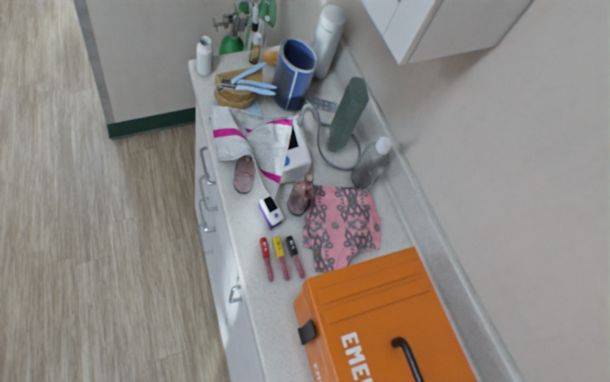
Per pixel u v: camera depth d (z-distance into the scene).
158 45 1.606
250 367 0.947
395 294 0.651
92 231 1.715
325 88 1.041
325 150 0.940
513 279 0.636
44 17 2.341
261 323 0.729
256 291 0.758
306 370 0.696
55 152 1.892
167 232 1.747
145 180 1.864
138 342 1.513
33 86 2.077
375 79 0.920
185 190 1.859
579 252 0.534
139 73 1.691
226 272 1.095
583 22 0.489
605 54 0.473
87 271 1.627
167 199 1.827
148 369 1.470
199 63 0.992
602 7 0.470
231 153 0.818
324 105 1.010
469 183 0.693
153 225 1.756
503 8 0.530
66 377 1.430
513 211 0.617
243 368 1.058
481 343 0.700
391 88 0.867
